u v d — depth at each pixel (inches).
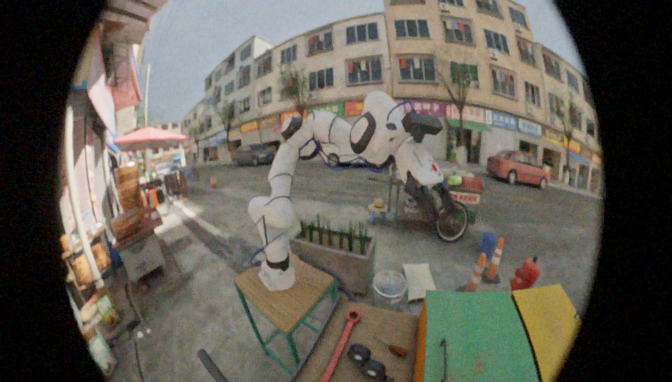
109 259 32.83
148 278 49.39
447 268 65.15
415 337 19.23
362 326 23.13
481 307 14.74
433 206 11.21
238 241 99.08
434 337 14.09
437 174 12.78
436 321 16.04
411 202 117.13
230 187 239.77
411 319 22.50
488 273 50.15
